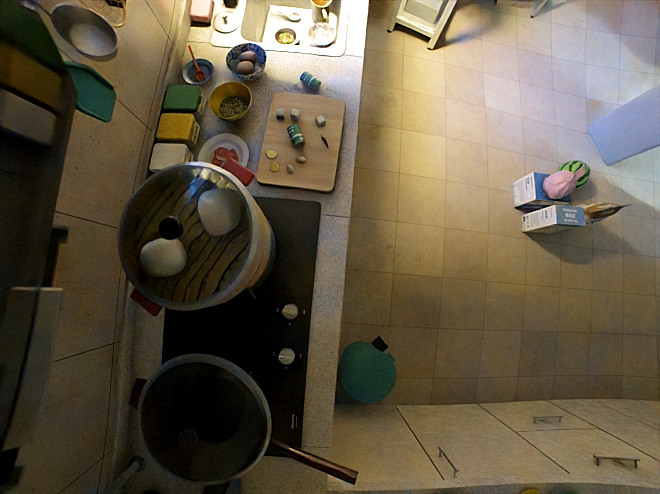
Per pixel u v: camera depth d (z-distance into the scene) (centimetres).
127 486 70.4
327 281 80.3
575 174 140.5
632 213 188.8
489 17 189.1
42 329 32.5
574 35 195.7
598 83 194.6
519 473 89.6
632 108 160.0
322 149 80.4
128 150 65.6
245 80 80.0
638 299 183.9
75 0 48.3
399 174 171.7
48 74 26.8
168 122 72.8
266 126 79.4
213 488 65.5
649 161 193.9
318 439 76.8
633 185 190.8
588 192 185.8
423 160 173.9
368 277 165.4
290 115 78.4
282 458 75.4
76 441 56.4
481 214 175.1
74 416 55.3
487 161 178.5
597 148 187.8
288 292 78.3
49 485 52.1
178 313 74.9
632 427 129.0
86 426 58.6
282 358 72.9
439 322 167.5
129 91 62.4
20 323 28.9
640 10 202.7
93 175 55.4
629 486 85.0
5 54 20.7
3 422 29.7
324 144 80.6
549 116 187.3
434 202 172.5
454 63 182.4
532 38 191.6
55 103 29.1
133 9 60.5
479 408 148.3
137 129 67.7
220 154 78.1
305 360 77.4
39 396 32.3
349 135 84.0
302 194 81.4
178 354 74.0
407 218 170.1
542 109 187.1
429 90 178.5
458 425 127.4
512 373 169.9
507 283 173.7
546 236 179.2
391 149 172.4
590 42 196.7
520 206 174.9
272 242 67.3
